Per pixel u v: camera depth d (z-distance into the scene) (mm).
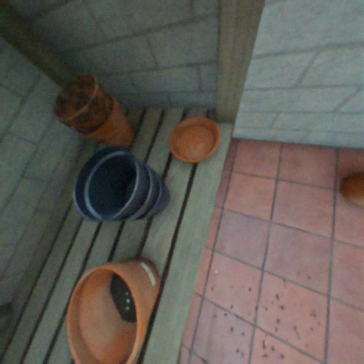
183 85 376
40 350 317
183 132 356
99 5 260
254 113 396
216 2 213
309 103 321
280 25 216
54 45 375
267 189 451
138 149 399
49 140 450
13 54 344
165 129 388
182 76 351
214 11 223
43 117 424
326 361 314
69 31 326
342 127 355
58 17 303
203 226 282
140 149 396
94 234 364
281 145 476
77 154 544
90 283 225
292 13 201
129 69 378
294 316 350
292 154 457
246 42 176
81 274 353
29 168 419
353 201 367
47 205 486
